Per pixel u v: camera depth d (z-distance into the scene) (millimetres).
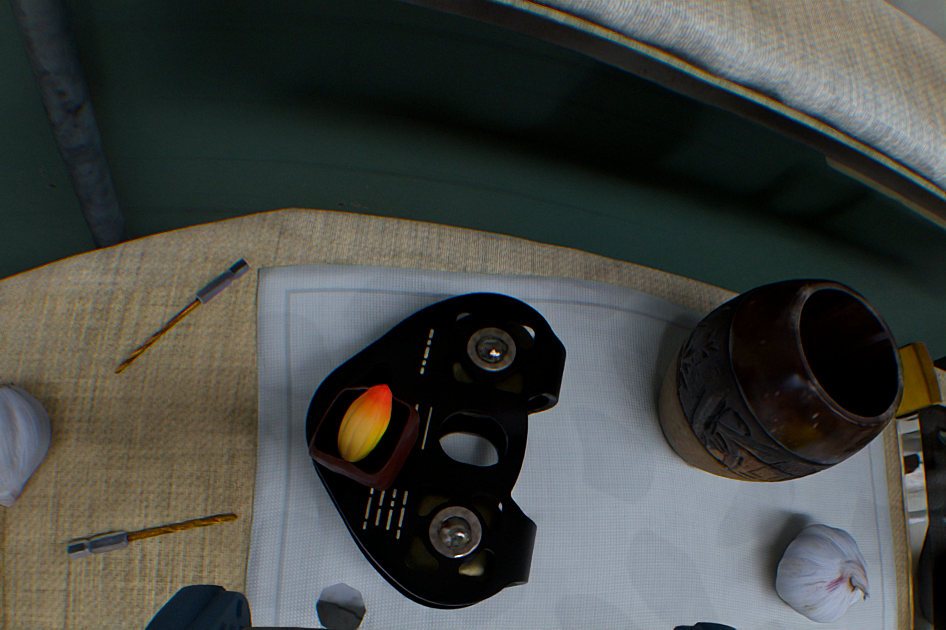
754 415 264
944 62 211
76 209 395
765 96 186
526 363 275
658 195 458
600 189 454
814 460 274
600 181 443
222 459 266
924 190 230
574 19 158
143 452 252
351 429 227
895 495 409
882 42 193
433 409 264
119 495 249
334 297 281
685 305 351
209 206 436
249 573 270
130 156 350
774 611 368
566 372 324
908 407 363
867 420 252
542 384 277
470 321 276
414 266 296
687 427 303
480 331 268
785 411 254
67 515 240
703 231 506
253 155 382
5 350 224
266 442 272
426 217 491
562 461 323
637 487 337
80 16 209
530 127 380
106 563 247
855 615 391
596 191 457
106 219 345
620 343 335
